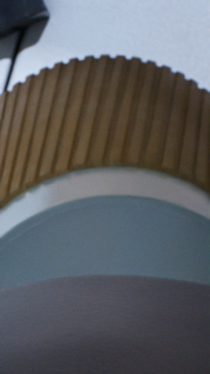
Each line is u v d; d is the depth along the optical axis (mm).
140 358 52
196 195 165
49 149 185
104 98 213
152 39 432
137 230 161
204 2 423
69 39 440
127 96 211
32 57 445
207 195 169
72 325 59
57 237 164
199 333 57
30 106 224
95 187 162
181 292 66
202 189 171
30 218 161
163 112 204
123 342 55
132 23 432
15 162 194
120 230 162
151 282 68
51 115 210
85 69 237
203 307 63
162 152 180
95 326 58
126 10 431
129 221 161
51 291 68
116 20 433
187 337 56
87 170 171
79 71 240
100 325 58
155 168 170
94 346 54
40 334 58
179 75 245
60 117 203
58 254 165
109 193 158
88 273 166
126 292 65
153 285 67
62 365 52
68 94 219
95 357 52
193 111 217
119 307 62
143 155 176
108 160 171
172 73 248
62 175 172
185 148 185
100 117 199
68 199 160
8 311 65
